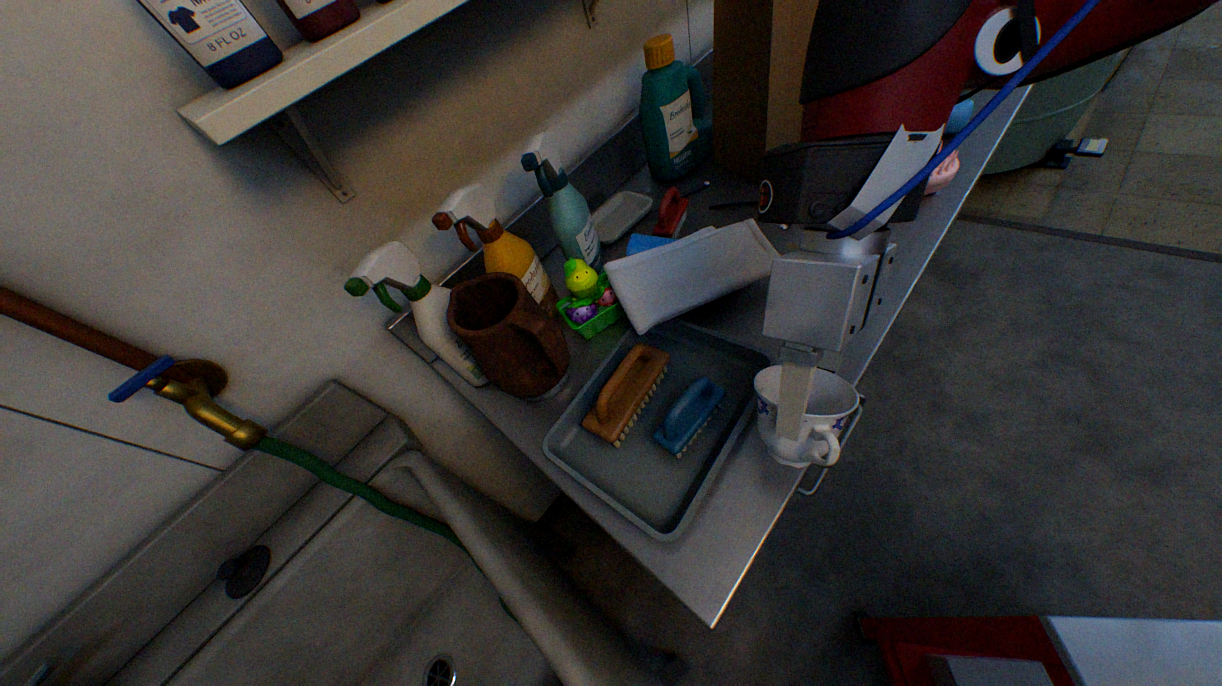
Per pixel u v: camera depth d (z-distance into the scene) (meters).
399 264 0.461
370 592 0.661
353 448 0.650
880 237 0.257
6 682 0.447
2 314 0.342
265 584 0.554
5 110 0.314
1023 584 0.932
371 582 0.654
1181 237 1.302
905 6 0.196
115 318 0.405
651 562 0.402
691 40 0.856
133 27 0.341
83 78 0.334
